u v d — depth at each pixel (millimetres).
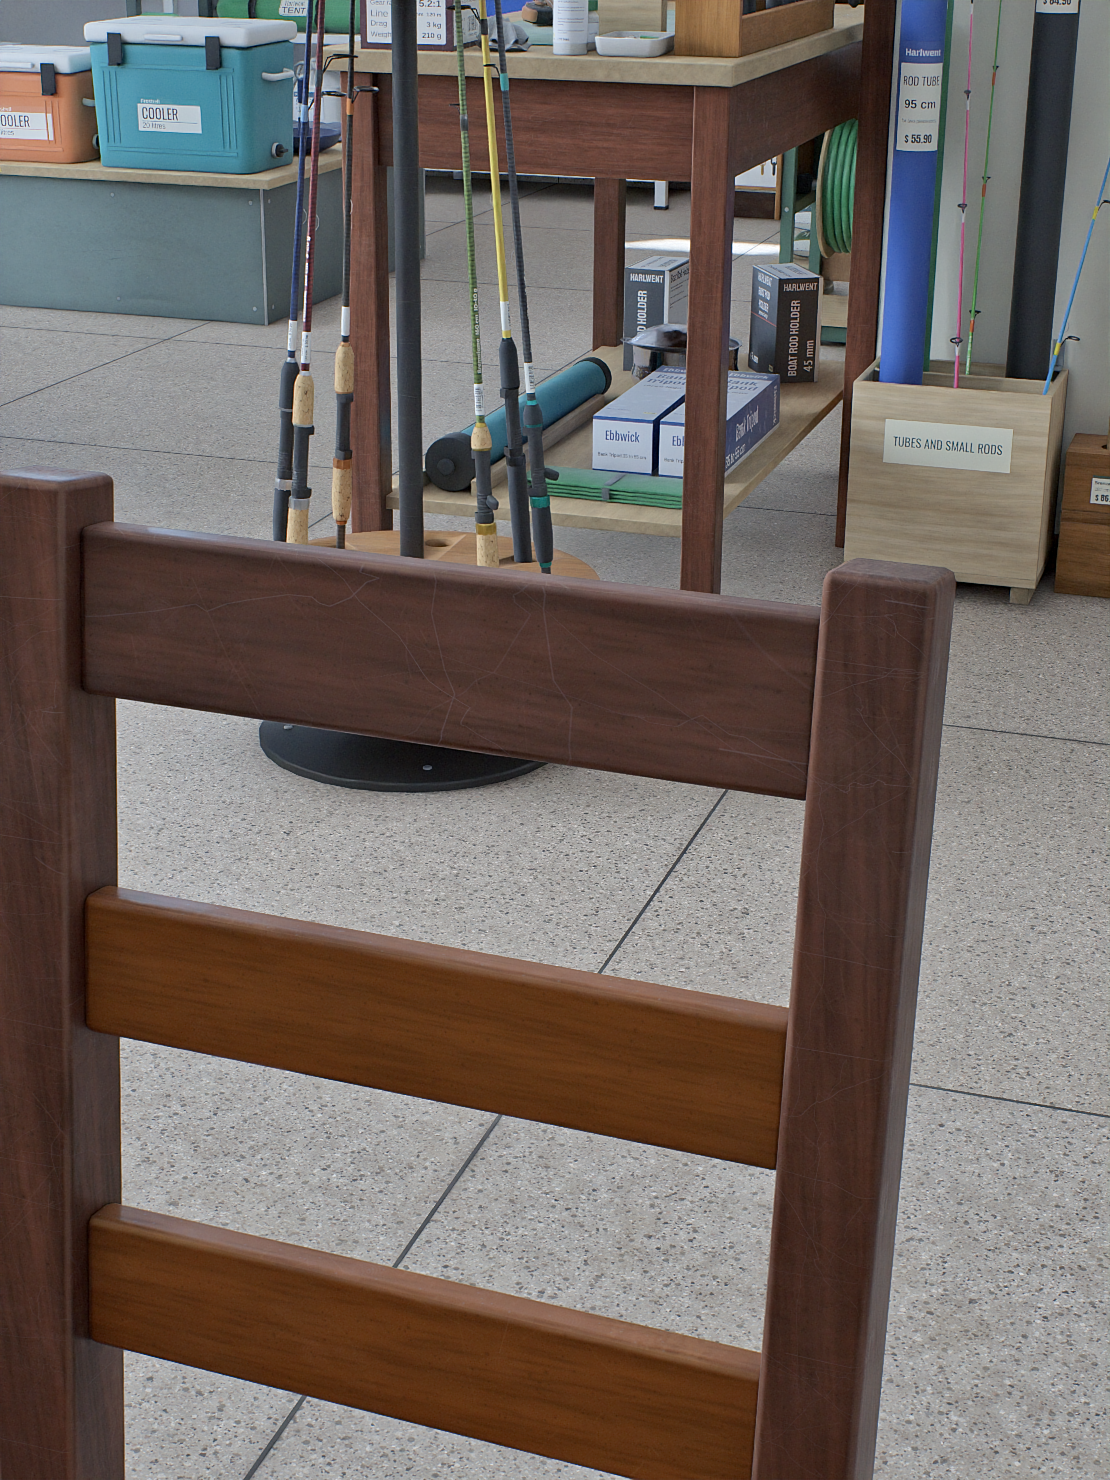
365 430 3379
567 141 3151
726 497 3437
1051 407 3556
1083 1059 2299
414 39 2788
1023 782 2981
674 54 3110
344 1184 2072
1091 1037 2341
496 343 5580
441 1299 838
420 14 3132
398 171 2841
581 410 3851
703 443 3222
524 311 2891
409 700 781
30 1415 902
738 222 7420
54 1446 901
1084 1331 1876
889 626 706
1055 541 3851
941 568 726
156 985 846
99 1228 883
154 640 811
